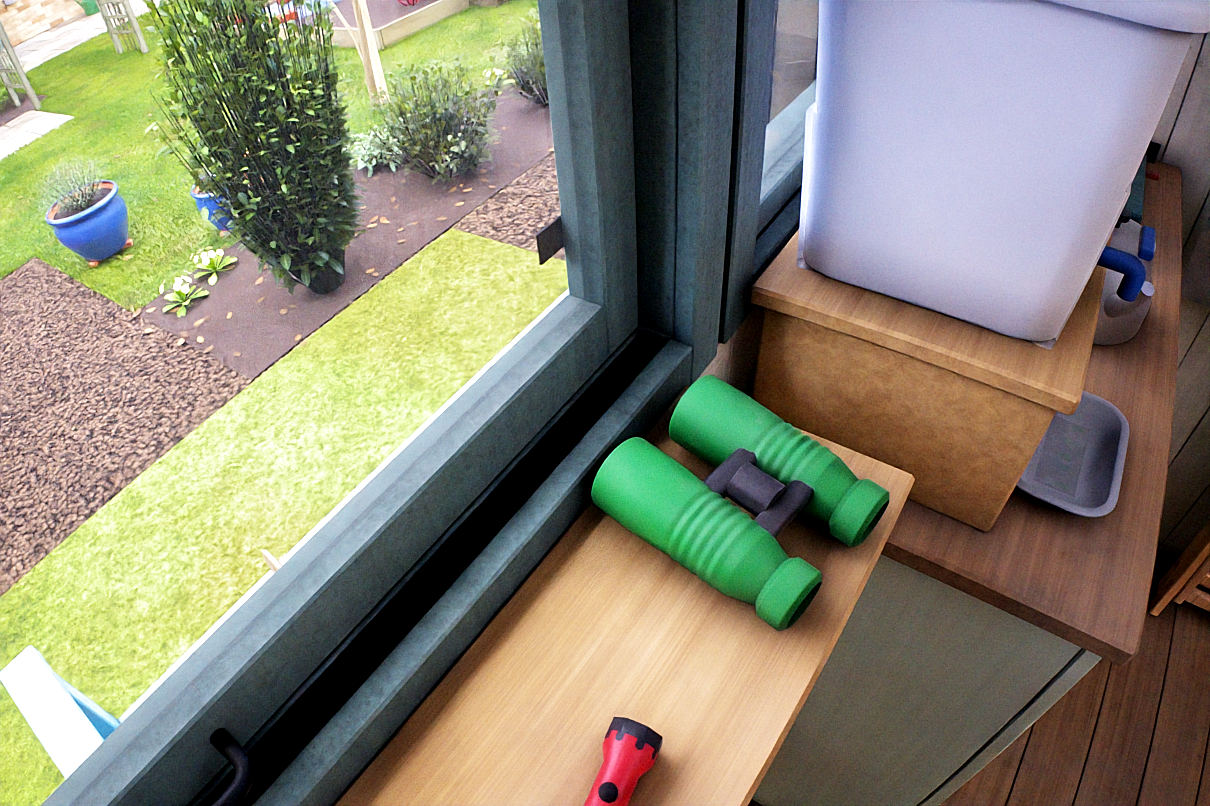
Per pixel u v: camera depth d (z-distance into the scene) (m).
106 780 0.320
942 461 0.563
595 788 0.349
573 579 0.456
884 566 0.633
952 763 0.761
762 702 0.384
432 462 0.428
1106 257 0.477
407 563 0.434
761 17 0.421
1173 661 1.223
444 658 0.420
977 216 0.441
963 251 0.465
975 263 0.465
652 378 0.524
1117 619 0.504
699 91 0.399
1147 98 0.324
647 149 0.450
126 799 0.318
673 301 0.526
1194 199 0.949
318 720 0.385
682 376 0.550
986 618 0.587
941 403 0.529
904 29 0.389
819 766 0.981
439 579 0.436
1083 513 0.552
